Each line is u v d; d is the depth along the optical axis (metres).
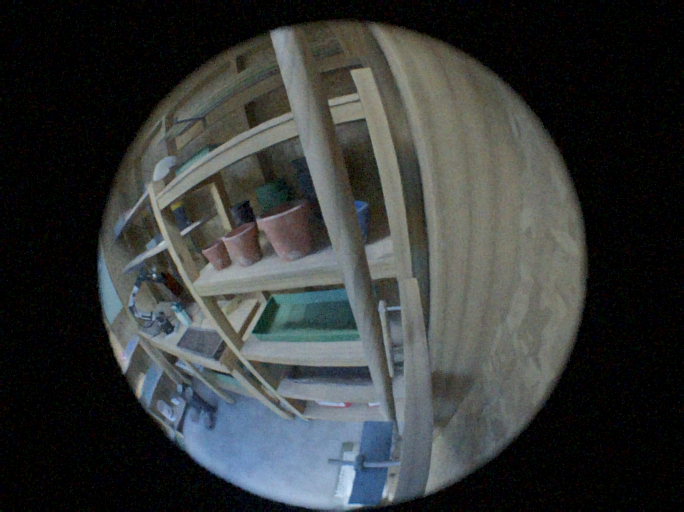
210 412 1.284
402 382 0.938
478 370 0.262
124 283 1.160
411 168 0.707
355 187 0.903
